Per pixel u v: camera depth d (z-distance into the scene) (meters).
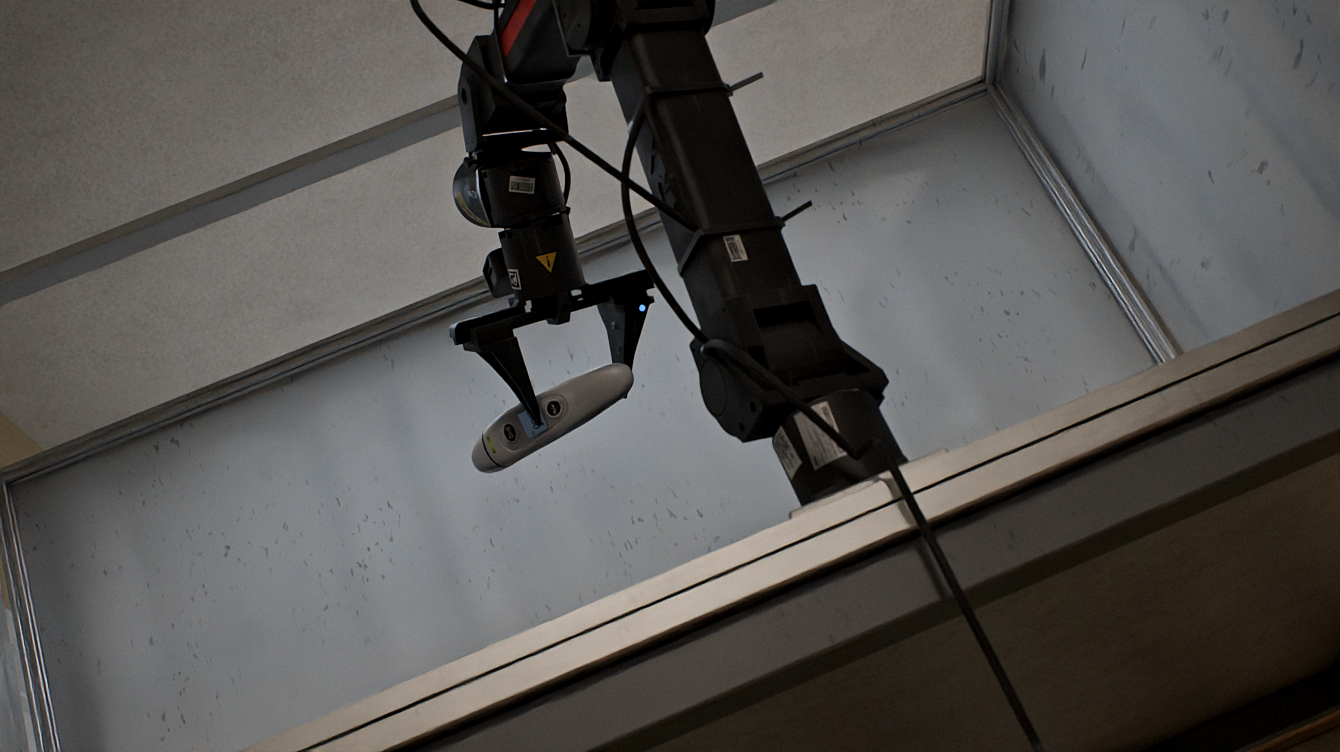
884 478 0.761
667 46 0.908
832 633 0.725
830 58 3.722
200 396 1.903
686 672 0.725
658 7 0.925
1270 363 0.752
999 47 1.917
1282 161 1.409
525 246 1.166
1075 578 0.917
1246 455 0.743
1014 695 0.661
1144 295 1.823
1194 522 0.914
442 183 3.555
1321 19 1.236
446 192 3.588
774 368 0.830
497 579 1.781
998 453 0.746
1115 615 1.031
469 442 1.867
